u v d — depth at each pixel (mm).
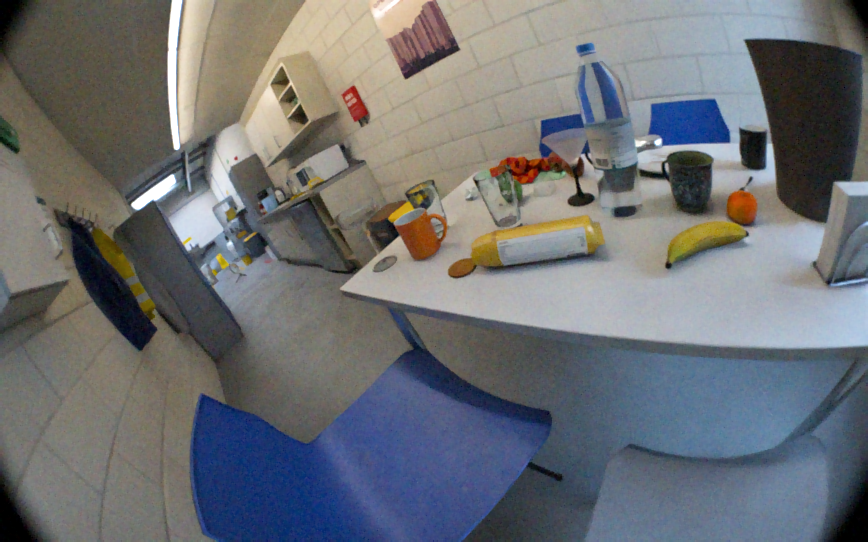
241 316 3165
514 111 1474
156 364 972
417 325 1635
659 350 239
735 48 500
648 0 649
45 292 222
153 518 229
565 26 988
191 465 224
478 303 428
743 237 239
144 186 4402
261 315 2860
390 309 712
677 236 298
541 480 670
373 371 1437
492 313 396
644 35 786
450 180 2092
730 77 611
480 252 468
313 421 1249
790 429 250
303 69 1945
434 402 615
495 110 1538
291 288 3171
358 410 654
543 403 914
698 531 144
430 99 1728
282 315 2595
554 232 403
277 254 4539
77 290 514
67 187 633
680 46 703
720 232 259
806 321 112
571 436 755
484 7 1125
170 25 818
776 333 138
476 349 1295
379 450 548
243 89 2639
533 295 390
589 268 382
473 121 1670
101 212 1188
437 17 1290
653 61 844
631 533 207
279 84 2139
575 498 569
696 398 599
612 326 283
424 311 487
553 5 939
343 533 325
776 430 295
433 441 527
